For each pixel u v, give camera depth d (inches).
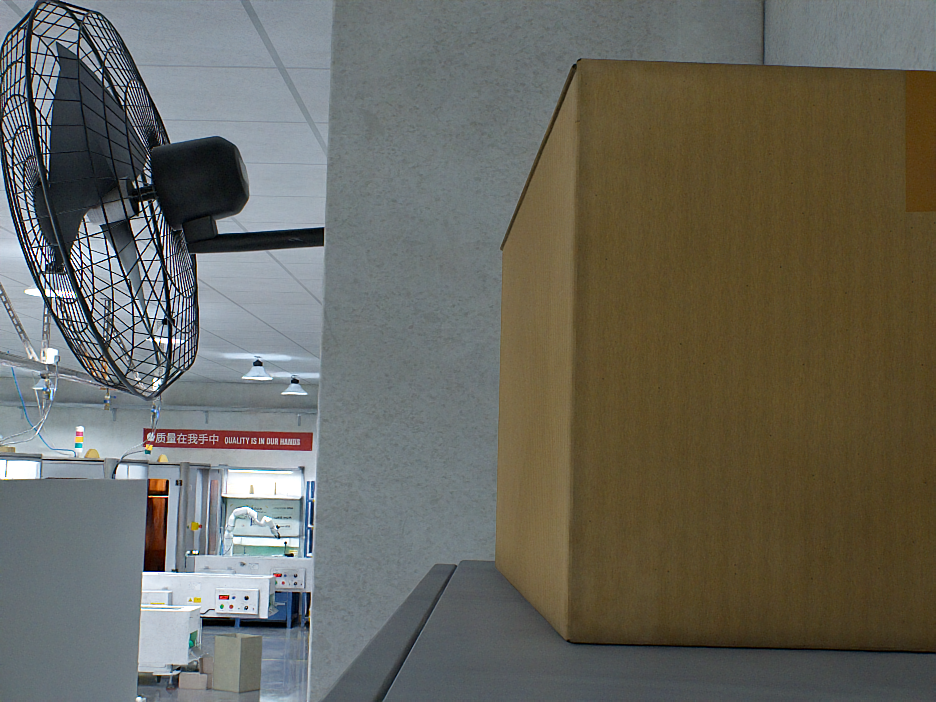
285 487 692.28
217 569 473.48
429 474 76.21
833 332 20.33
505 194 77.58
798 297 20.36
